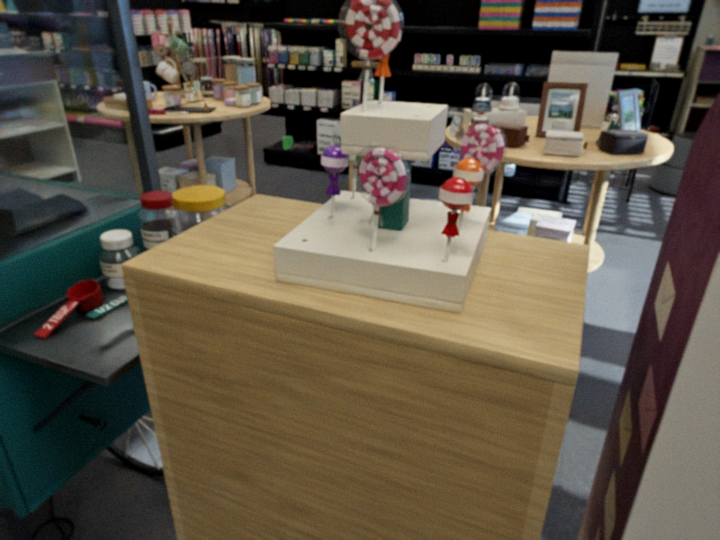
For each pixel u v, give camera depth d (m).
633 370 0.634
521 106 3.678
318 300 0.535
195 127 2.662
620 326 2.332
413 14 4.050
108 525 1.426
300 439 0.609
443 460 0.536
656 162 1.936
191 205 0.879
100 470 1.591
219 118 2.589
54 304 0.875
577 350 0.462
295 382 0.574
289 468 0.638
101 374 0.712
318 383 0.560
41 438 0.915
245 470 0.675
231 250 0.642
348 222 0.614
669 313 0.504
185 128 3.237
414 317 0.508
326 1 4.266
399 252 0.540
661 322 0.532
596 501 0.724
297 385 0.574
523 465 0.499
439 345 0.480
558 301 0.538
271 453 0.640
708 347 0.385
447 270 0.504
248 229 0.703
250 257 0.625
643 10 5.109
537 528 0.524
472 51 3.994
